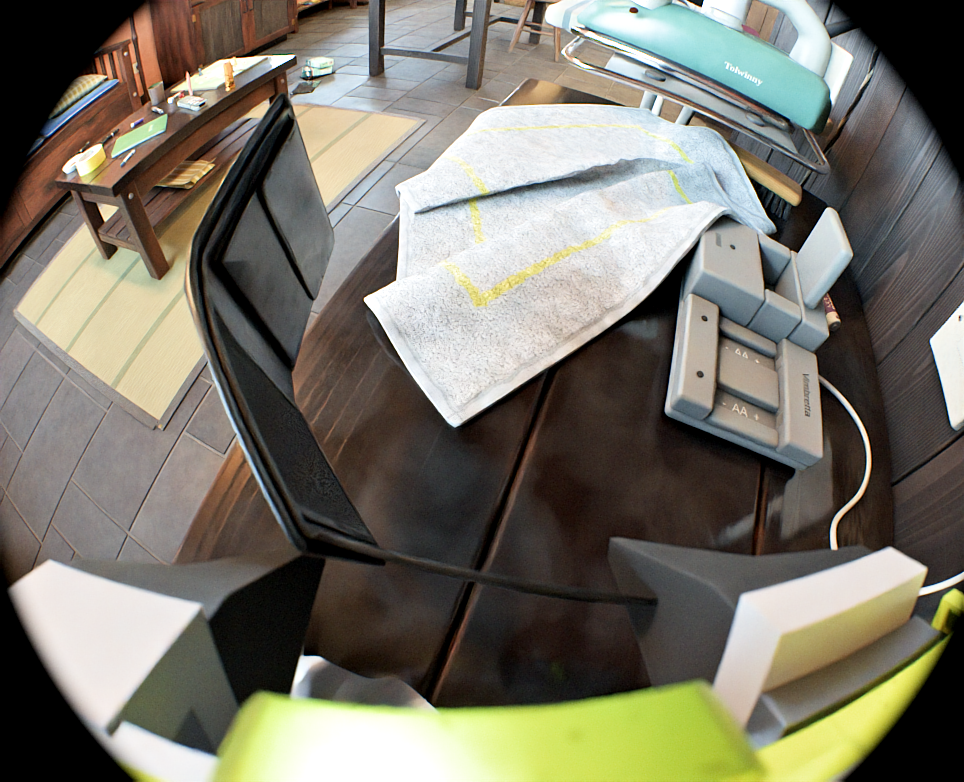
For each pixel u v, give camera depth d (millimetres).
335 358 262
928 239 253
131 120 1056
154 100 1087
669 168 387
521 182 339
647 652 84
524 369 266
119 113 1483
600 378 273
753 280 272
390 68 2161
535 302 284
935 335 229
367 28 2681
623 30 296
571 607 206
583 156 396
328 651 183
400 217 324
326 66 2031
